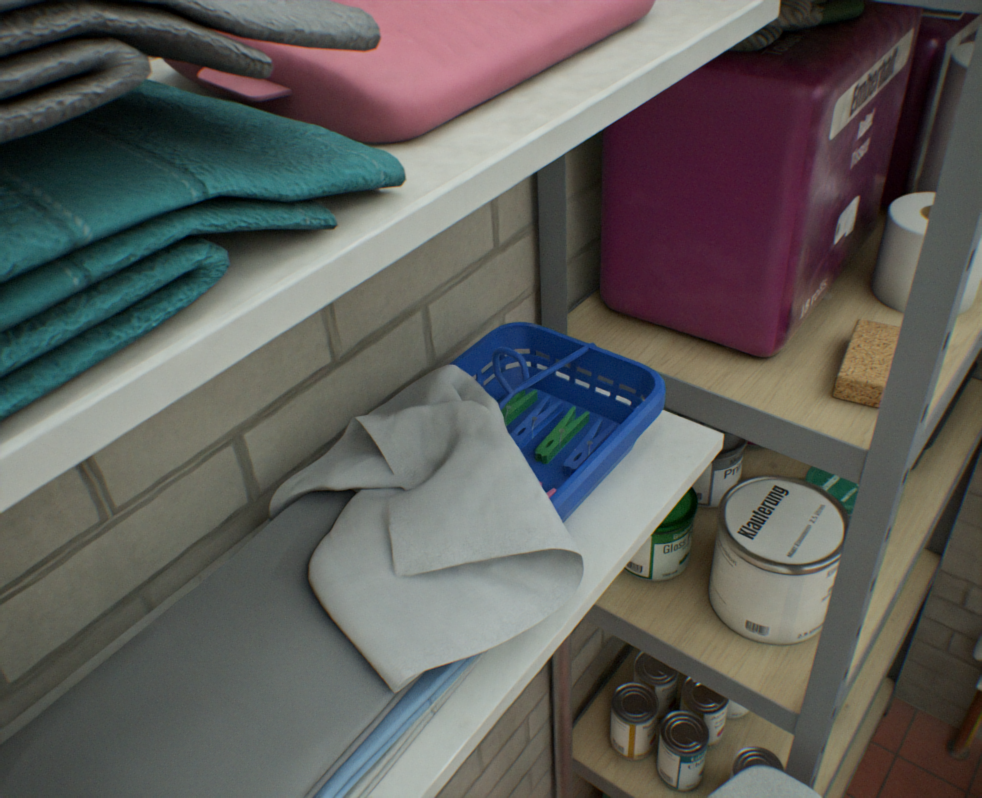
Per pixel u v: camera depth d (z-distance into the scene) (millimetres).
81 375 294
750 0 577
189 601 631
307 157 352
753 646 1178
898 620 1706
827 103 784
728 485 1357
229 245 358
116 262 278
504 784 1445
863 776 2012
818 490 1185
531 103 459
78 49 251
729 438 1335
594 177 1020
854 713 1561
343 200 383
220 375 679
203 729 549
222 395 687
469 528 631
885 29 880
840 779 1909
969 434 1473
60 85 259
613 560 716
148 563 685
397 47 428
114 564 659
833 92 789
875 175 1023
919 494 1374
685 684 1503
